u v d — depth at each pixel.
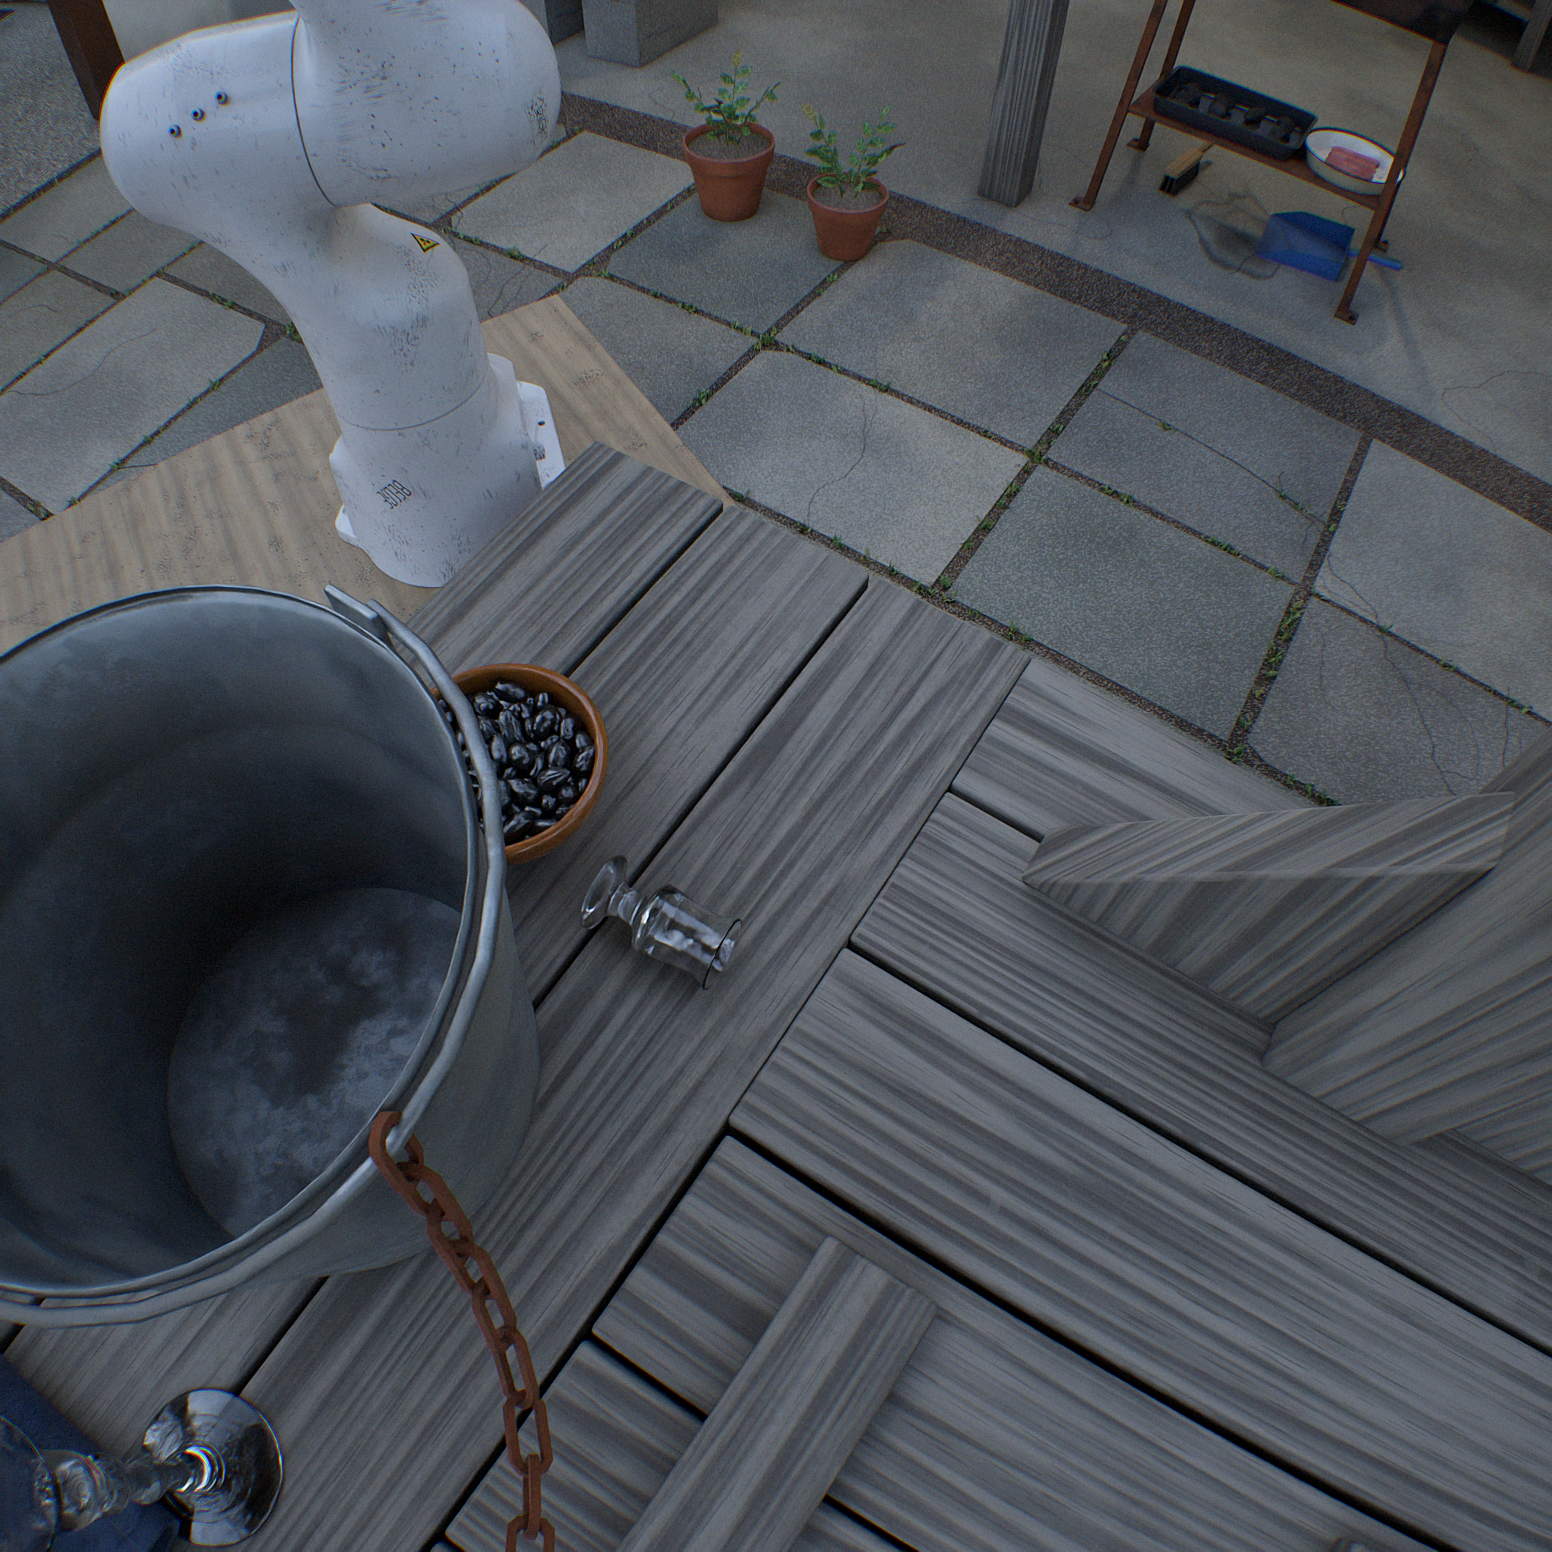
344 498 0.727
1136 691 1.574
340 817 0.490
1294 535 1.746
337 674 0.389
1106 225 2.225
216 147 0.453
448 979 0.289
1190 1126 0.490
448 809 0.428
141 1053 0.472
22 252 2.254
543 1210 0.470
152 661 0.385
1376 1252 0.460
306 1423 0.417
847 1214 0.472
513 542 0.671
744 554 0.666
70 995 0.426
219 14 2.672
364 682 0.383
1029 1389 0.431
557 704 0.577
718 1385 0.433
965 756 0.594
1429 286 2.180
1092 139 2.438
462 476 0.685
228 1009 0.510
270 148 0.459
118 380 1.956
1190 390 1.932
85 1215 0.359
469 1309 0.446
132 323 2.056
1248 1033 0.513
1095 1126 0.491
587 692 0.613
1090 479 1.803
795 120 2.444
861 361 1.948
